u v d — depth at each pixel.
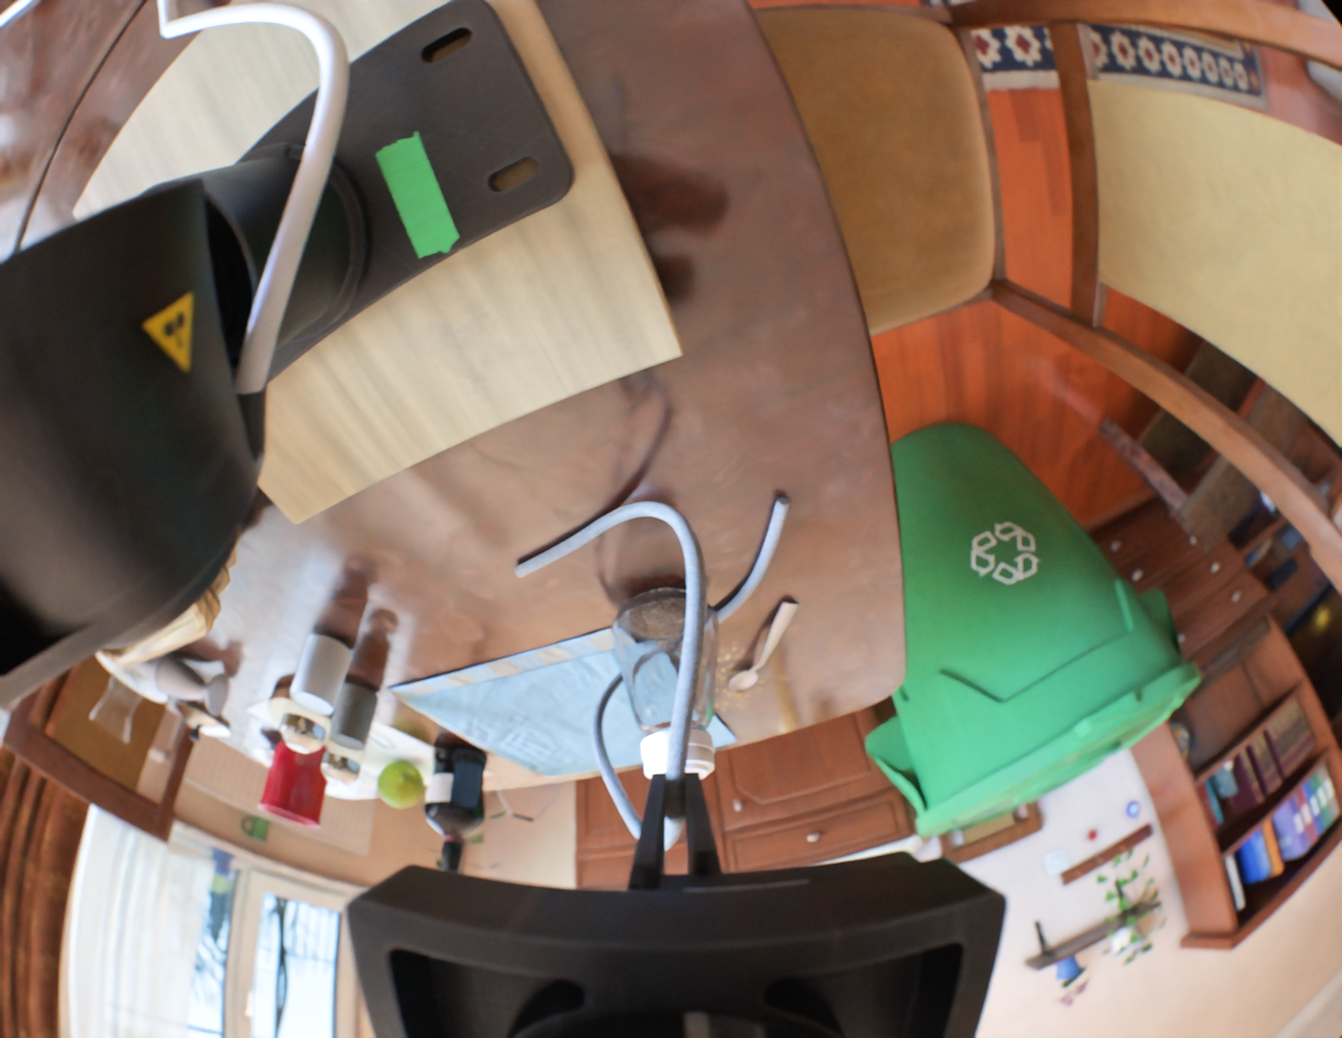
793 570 0.276
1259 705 0.774
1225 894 0.402
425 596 0.271
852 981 0.053
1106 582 0.654
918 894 0.051
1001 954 0.923
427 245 0.120
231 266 0.073
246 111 0.078
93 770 0.385
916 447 1.066
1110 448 1.167
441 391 0.167
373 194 0.106
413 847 1.859
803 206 0.141
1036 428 1.111
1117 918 0.732
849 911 0.051
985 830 1.230
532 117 0.098
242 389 0.071
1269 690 0.730
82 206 0.068
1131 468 1.235
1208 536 0.869
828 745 1.413
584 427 0.201
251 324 0.069
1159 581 1.126
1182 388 0.238
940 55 0.245
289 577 0.253
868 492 0.237
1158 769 0.908
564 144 0.112
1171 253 0.187
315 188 0.066
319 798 0.407
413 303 0.142
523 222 0.128
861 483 0.232
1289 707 0.573
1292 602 0.820
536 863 1.943
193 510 0.051
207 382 0.051
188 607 0.059
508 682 0.338
